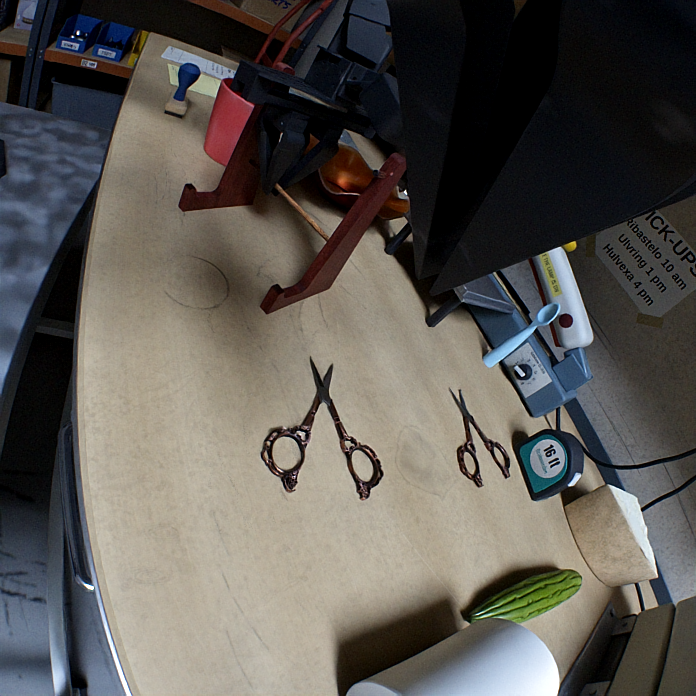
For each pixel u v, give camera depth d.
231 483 0.201
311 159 0.298
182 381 0.221
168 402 0.207
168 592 0.143
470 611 0.236
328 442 0.264
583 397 0.611
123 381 0.195
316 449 0.254
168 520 0.166
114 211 0.264
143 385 0.202
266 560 0.184
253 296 0.309
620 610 0.351
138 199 0.290
